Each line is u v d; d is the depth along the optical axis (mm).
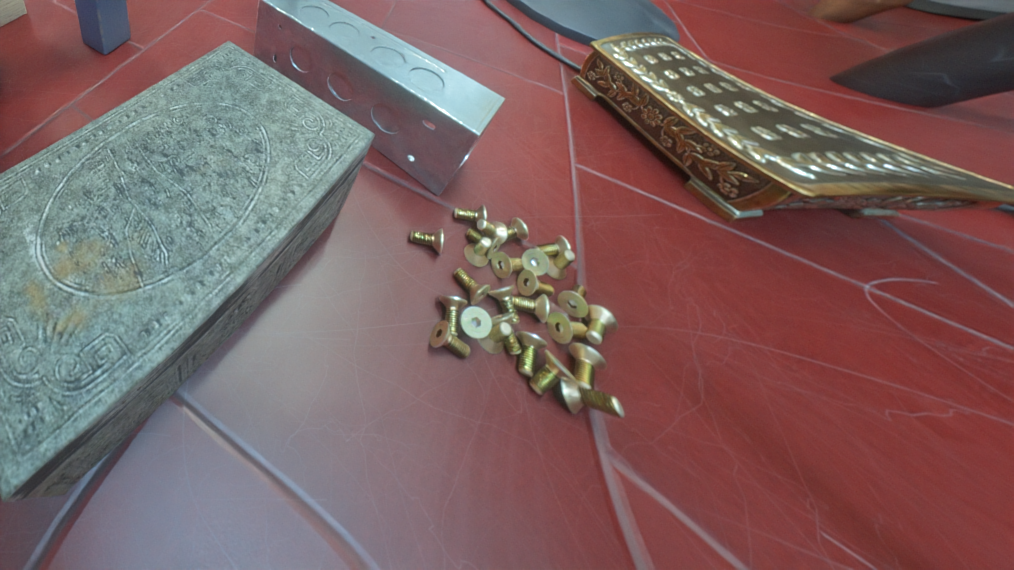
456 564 119
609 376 159
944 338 179
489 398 158
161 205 180
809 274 195
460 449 143
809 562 127
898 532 135
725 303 182
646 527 127
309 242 226
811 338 172
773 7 466
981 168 261
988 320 188
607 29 400
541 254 201
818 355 168
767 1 482
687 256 202
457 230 239
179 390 174
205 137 215
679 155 247
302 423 159
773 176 198
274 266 183
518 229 224
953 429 156
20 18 466
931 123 294
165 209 178
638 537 125
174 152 206
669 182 246
